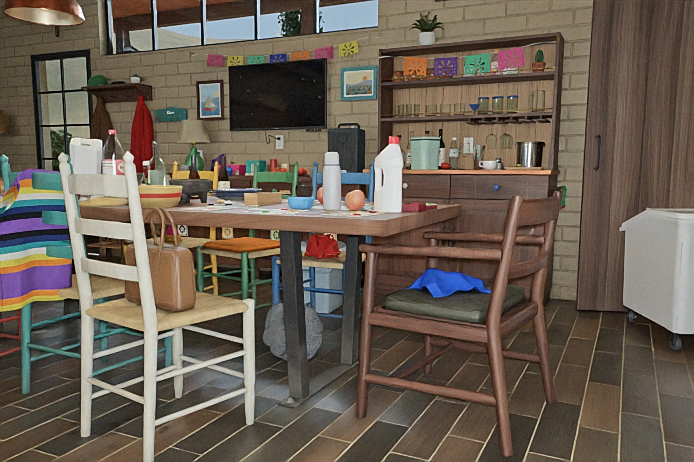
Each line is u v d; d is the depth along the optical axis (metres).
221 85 5.253
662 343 3.152
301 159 4.996
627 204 3.736
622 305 3.810
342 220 1.923
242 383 2.521
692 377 2.642
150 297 1.762
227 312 1.992
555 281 4.190
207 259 4.965
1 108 6.596
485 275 3.921
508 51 3.893
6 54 6.465
